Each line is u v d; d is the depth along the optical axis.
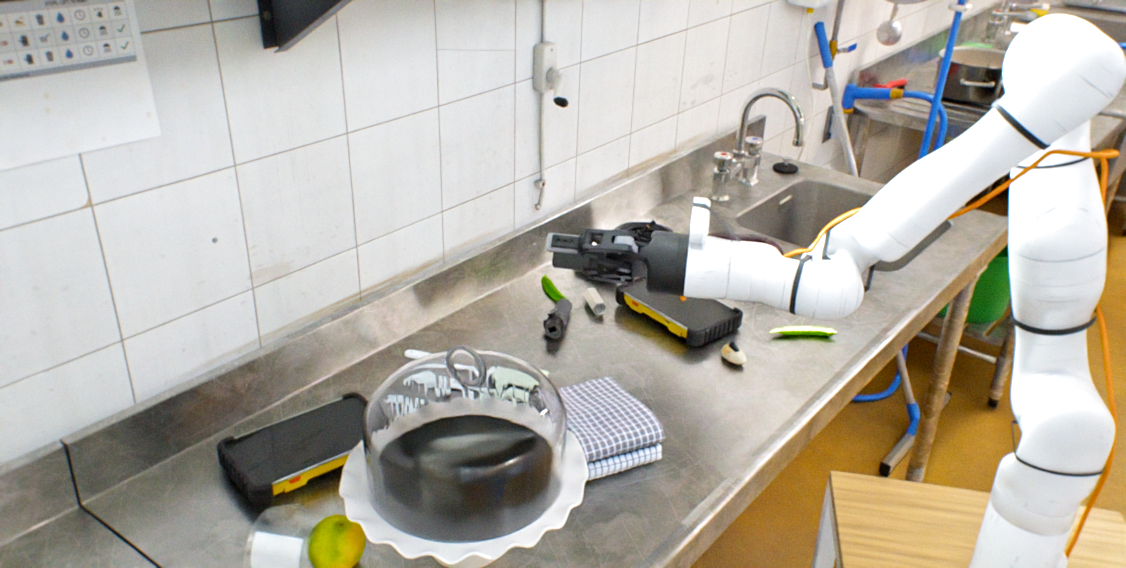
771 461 1.504
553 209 2.068
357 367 1.667
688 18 2.250
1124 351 3.619
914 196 1.055
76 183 1.243
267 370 1.529
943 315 3.284
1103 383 3.424
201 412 1.457
